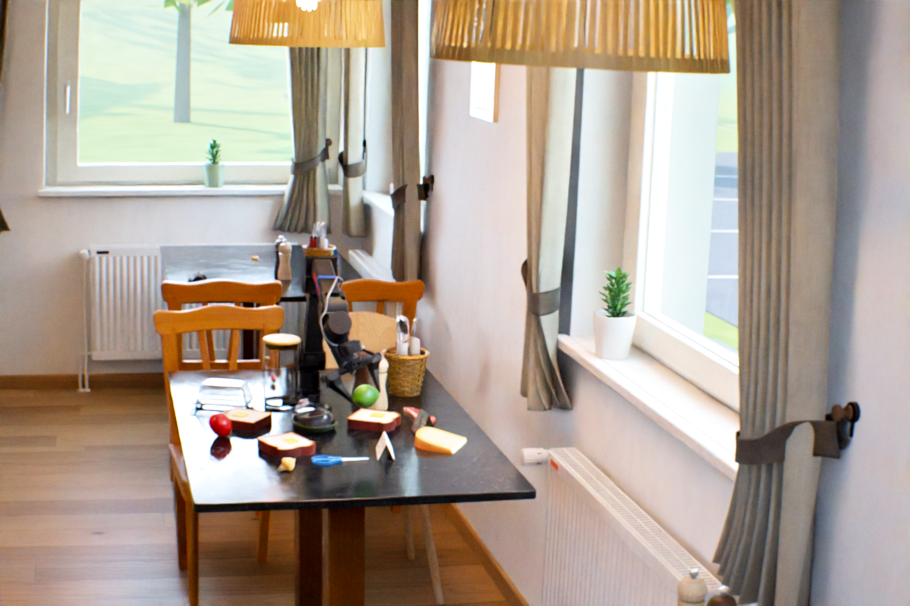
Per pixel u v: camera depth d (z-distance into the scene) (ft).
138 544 15.997
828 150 7.764
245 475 11.040
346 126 22.086
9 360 21.969
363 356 13.153
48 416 20.718
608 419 12.078
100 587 14.700
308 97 21.961
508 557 15.100
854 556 8.059
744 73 8.485
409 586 15.301
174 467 14.585
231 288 16.387
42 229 21.668
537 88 12.526
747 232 8.491
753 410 8.589
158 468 18.705
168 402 14.792
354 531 11.720
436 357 18.121
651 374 11.750
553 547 12.468
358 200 22.122
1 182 21.327
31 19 20.893
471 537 16.435
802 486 8.192
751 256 8.511
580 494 11.738
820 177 7.807
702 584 8.087
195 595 14.033
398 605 14.783
